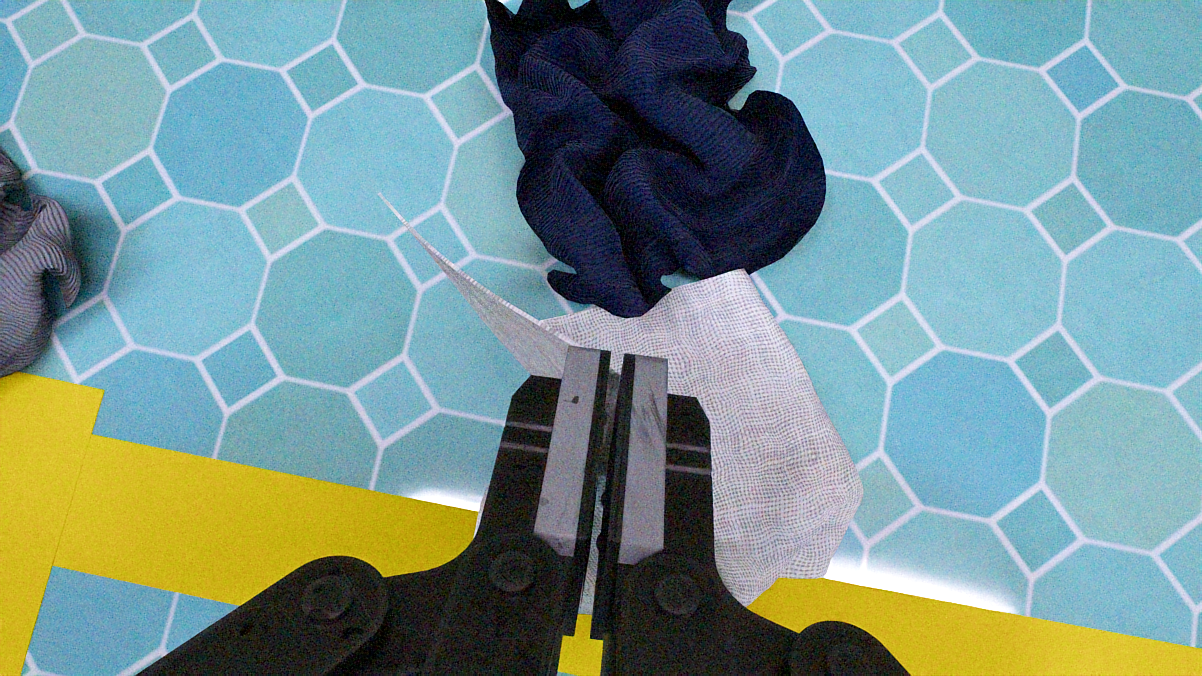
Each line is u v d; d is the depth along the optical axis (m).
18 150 0.235
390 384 0.222
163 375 0.223
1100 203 0.231
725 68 0.215
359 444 0.219
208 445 0.220
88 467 0.218
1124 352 0.223
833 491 0.202
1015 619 0.210
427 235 0.230
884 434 0.219
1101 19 0.241
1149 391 0.221
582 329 0.223
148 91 0.238
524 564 0.085
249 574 0.213
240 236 0.230
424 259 0.229
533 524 0.097
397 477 0.218
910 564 0.213
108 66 0.240
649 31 0.208
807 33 0.240
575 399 0.109
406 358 0.224
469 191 0.232
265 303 0.227
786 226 0.218
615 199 0.207
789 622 0.210
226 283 0.228
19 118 0.237
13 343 0.214
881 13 0.242
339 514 0.216
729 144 0.207
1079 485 0.216
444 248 0.229
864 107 0.236
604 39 0.219
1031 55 0.239
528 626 0.081
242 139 0.235
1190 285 0.226
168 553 0.214
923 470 0.217
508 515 0.097
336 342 0.224
